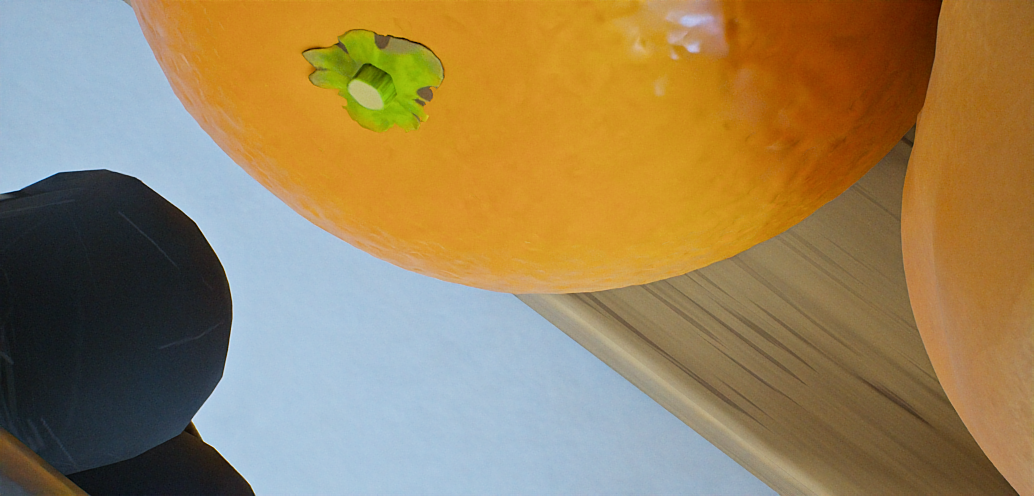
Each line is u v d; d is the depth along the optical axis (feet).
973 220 0.509
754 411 0.941
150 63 1.025
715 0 0.584
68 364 0.405
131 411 0.415
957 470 0.935
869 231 0.965
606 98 0.597
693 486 0.972
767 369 0.946
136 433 0.420
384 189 0.640
